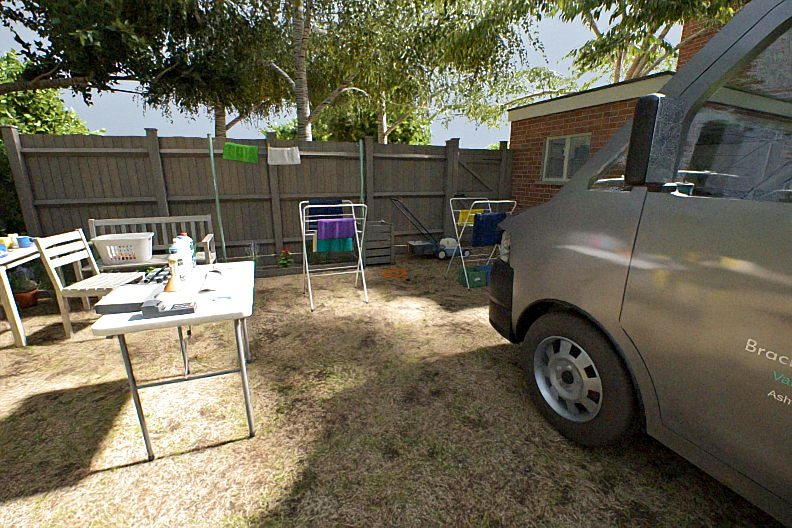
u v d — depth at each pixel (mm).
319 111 6507
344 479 1517
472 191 6030
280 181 4878
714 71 1047
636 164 1053
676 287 1152
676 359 1174
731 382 1036
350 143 5110
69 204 4005
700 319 1092
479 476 1540
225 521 1316
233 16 6466
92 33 4387
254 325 3075
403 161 5489
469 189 5994
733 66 1004
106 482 1467
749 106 4381
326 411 1965
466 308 3502
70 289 2680
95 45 4452
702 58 1080
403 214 5720
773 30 919
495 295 2190
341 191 5238
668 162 1063
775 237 908
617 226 1341
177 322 1417
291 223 5080
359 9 4966
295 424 1855
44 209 3958
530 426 1852
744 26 981
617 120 4311
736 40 997
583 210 1485
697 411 1132
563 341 1743
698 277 1087
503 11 4042
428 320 3214
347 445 1717
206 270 2124
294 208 5046
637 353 1307
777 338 922
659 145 1028
